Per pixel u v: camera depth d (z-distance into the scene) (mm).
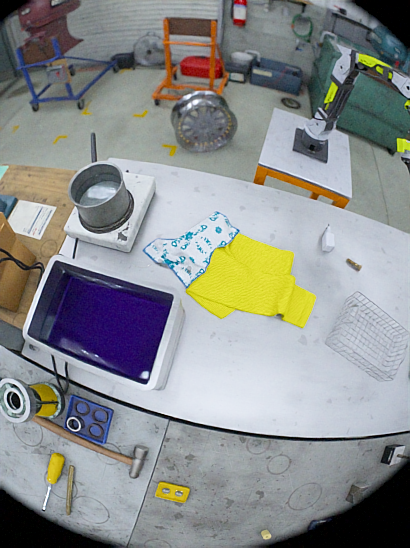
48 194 964
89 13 2230
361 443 484
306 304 667
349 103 1922
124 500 445
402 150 441
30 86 2177
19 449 482
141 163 881
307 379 586
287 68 2337
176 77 2637
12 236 689
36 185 989
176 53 2754
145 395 581
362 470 440
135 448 498
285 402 564
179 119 1763
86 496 440
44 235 884
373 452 462
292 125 984
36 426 524
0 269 654
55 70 1896
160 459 507
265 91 2585
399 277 693
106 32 2526
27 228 899
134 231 718
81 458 496
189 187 832
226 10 2098
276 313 629
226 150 2129
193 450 519
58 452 496
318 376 587
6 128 2489
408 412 498
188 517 424
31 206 942
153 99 2490
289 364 606
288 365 605
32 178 1009
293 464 485
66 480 458
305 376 590
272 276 696
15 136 2383
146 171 864
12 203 933
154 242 748
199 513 430
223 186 833
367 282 691
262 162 883
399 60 1211
